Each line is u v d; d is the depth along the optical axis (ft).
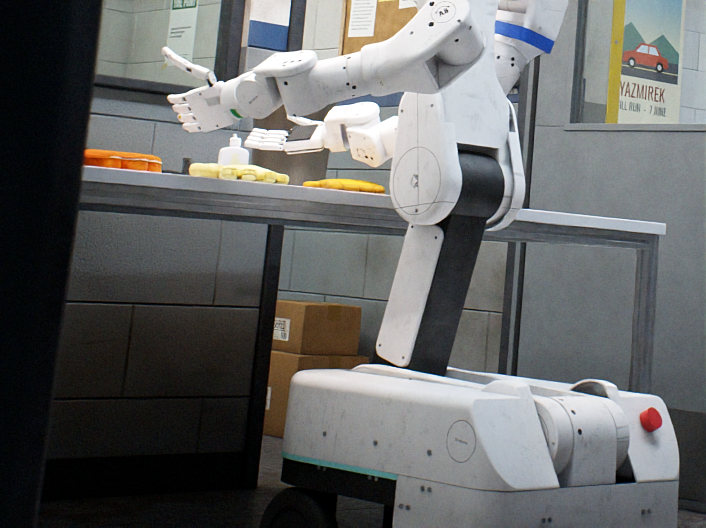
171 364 13.718
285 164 12.866
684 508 14.786
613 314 15.507
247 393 14.179
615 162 15.779
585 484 9.421
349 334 18.484
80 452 13.159
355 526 12.551
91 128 13.367
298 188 10.515
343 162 19.814
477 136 10.506
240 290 14.188
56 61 1.023
